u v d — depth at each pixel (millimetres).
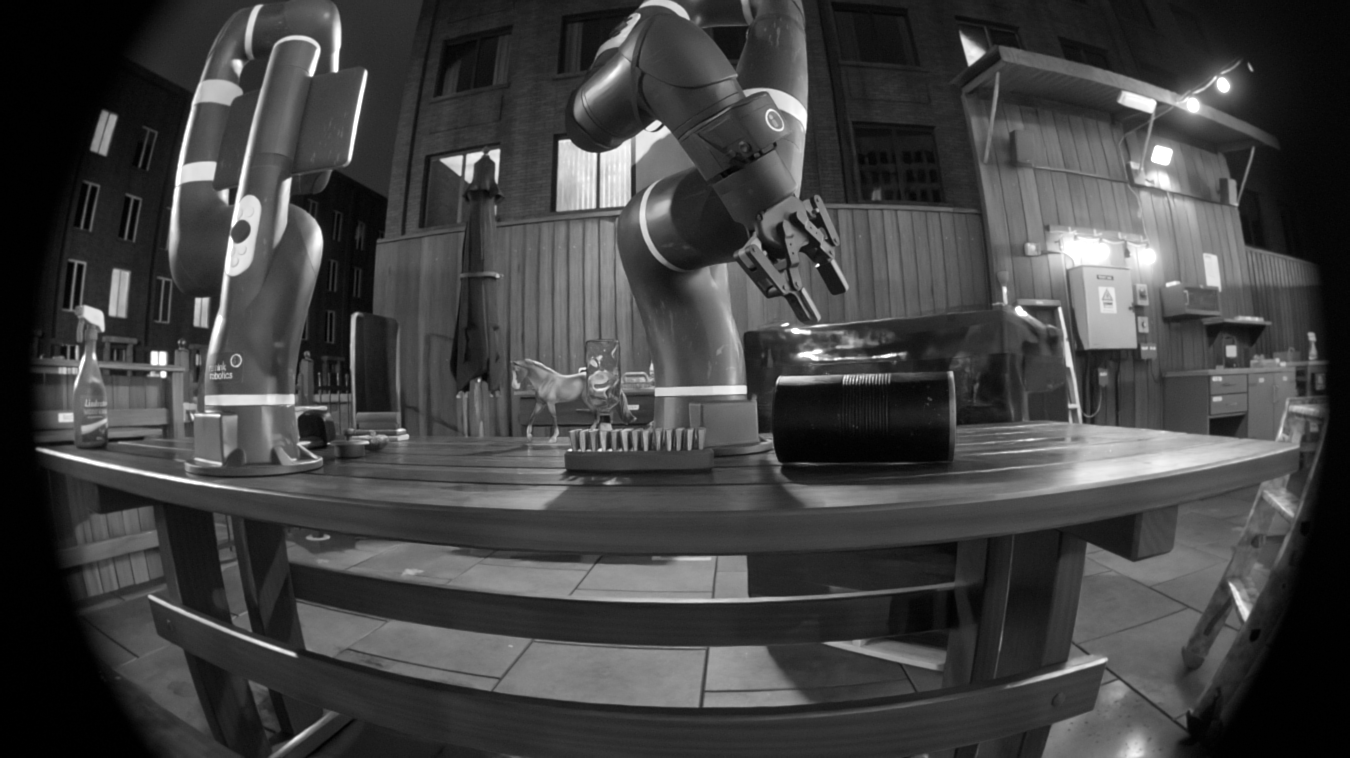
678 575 2665
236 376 554
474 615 1034
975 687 580
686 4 758
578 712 612
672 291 833
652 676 1619
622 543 432
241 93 671
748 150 514
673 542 429
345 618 1875
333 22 707
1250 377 2576
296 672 648
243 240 571
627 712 611
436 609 1041
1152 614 1426
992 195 3346
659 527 430
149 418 1744
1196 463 399
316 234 690
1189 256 3171
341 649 1596
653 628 1004
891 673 1509
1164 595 1545
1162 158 3143
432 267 3793
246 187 577
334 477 575
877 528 416
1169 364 3189
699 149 538
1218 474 382
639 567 2807
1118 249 3246
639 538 431
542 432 3098
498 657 1711
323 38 711
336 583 1064
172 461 600
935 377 600
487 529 441
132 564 1535
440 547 3079
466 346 3252
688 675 1622
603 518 433
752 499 470
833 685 1488
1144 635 1303
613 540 432
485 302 3295
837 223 3573
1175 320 3186
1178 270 3184
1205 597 1377
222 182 622
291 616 1044
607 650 1814
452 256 3787
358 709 637
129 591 1528
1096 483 401
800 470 628
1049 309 3270
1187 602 1403
